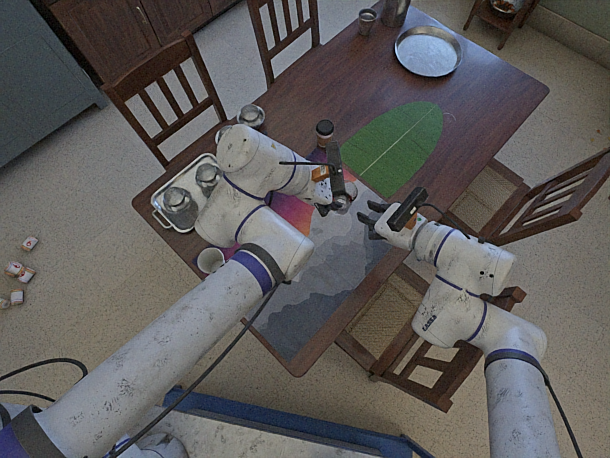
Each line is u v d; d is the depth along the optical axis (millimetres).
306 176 773
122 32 2124
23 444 396
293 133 1340
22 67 1798
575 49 2483
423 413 1649
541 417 559
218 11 2541
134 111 2325
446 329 742
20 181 2133
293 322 1077
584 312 1816
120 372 475
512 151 2185
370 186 1252
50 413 438
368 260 1148
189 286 1883
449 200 1229
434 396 878
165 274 1909
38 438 402
